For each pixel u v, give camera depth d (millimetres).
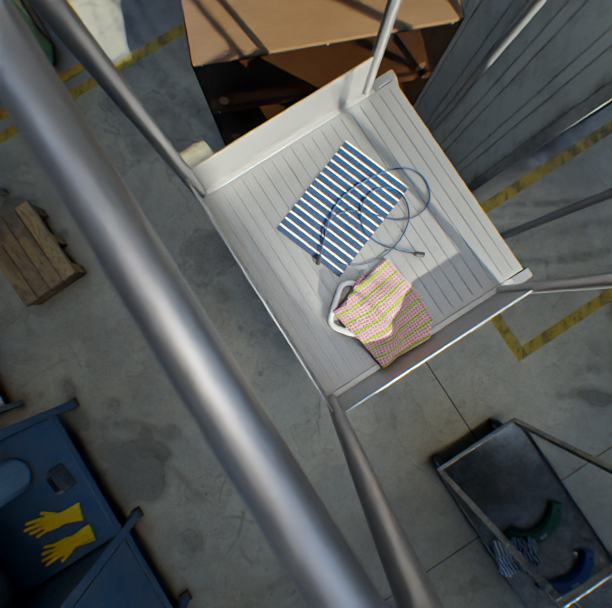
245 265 546
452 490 1274
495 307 482
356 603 70
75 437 1507
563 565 1281
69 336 1534
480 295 543
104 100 1602
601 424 1508
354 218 547
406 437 1505
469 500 1095
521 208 1568
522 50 824
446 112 957
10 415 1513
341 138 557
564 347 1529
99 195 74
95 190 74
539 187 1574
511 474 1301
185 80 1607
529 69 835
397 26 778
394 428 1508
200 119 1596
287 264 546
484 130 1064
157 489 1493
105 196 75
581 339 1531
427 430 1507
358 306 490
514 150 1007
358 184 547
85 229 74
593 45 690
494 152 1078
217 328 1536
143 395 1518
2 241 1460
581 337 1531
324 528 73
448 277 543
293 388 1519
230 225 548
